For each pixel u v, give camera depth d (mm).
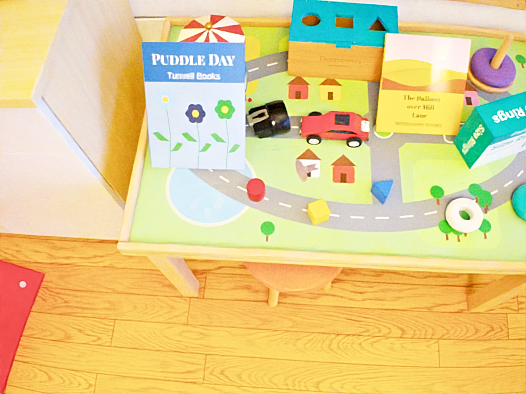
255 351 1220
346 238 821
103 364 1220
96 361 1224
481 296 1154
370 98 948
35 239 1384
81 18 793
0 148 809
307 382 1181
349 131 864
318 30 883
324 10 905
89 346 1242
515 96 794
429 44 845
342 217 839
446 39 839
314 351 1213
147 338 1246
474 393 1145
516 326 1211
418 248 808
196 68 819
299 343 1224
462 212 833
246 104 956
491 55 942
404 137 905
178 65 819
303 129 892
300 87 968
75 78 790
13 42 689
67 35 747
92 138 874
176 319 1264
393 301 1260
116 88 982
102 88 909
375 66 921
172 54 813
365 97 950
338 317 1248
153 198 872
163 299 1290
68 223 1175
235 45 800
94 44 858
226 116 847
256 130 878
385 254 806
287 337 1232
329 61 925
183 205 863
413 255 803
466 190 851
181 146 874
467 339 1206
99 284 1316
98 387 1194
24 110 687
